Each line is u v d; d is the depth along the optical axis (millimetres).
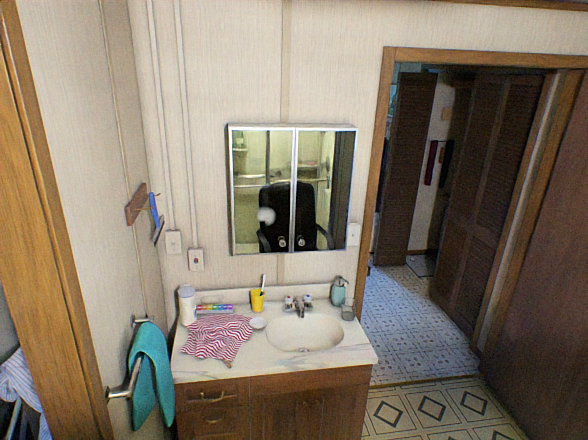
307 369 1584
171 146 1619
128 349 1234
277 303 1978
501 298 2442
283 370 1564
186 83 1530
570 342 1891
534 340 2126
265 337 1725
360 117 1705
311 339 1913
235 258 1887
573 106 1886
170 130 1592
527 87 2327
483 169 2739
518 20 1649
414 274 3945
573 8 1651
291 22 1505
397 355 2801
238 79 1557
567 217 1893
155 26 1433
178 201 1721
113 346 1083
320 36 1543
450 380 2588
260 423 1697
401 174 3687
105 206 1057
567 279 1901
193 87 1540
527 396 2188
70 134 838
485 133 2723
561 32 1702
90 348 879
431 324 3163
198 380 1510
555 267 1972
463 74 3631
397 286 3712
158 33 1444
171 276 1868
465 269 2998
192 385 1543
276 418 1703
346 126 1617
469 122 2889
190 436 1657
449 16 1595
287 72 1572
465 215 2979
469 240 2929
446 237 3255
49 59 750
